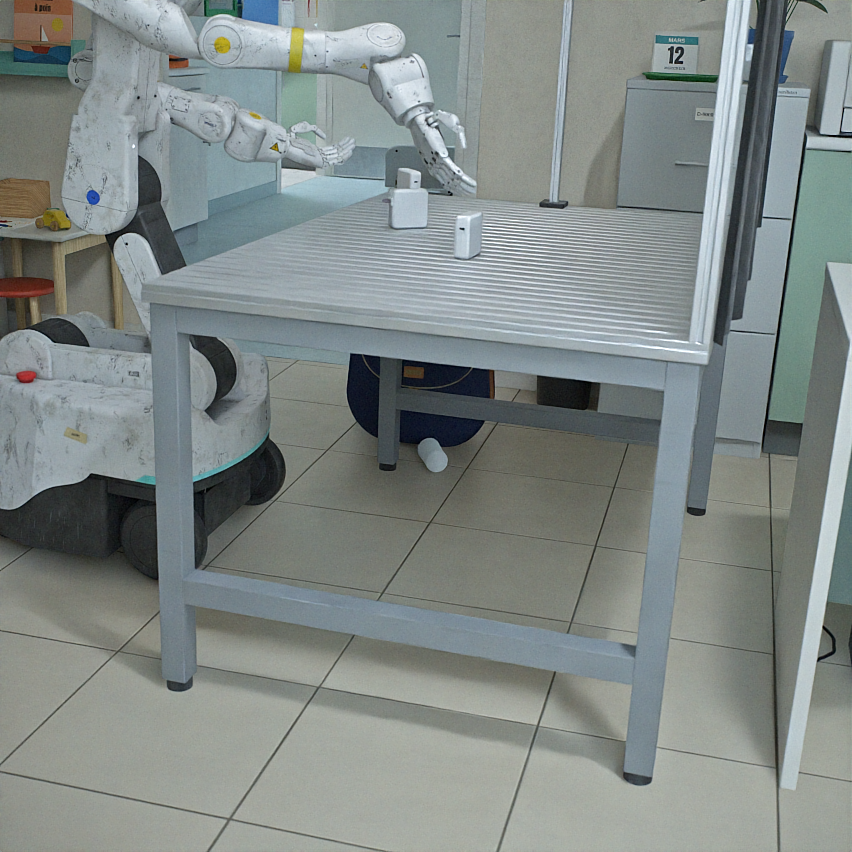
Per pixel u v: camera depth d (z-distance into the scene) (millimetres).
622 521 2970
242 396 2763
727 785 1944
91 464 2480
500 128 3780
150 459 2424
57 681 2162
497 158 3810
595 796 1903
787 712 1965
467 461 3331
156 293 1907
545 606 2519
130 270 2546
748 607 2552
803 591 1945
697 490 3004
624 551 2800
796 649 1943
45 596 2471
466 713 2119
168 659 2128
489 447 3450
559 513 3003
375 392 3380
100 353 2588
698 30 3547
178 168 5915
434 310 1815
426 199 2506
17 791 1856
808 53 3490
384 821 1822
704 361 1691
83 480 2499
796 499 2323
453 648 1956
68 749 1966
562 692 2195
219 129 2589
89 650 2271
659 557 1807
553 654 1907
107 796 1853
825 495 1784
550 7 3634
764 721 2131
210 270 2028
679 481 1764
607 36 3617
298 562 2673
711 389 2919
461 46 3723
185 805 1839
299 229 2453
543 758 1996
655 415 3463
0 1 4080
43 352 2591
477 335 1775
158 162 2586
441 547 2780
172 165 5849
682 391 1723
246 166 7629
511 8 3663
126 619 2391
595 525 2940
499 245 2370
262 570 2627
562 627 2433
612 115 3681
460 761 1978
